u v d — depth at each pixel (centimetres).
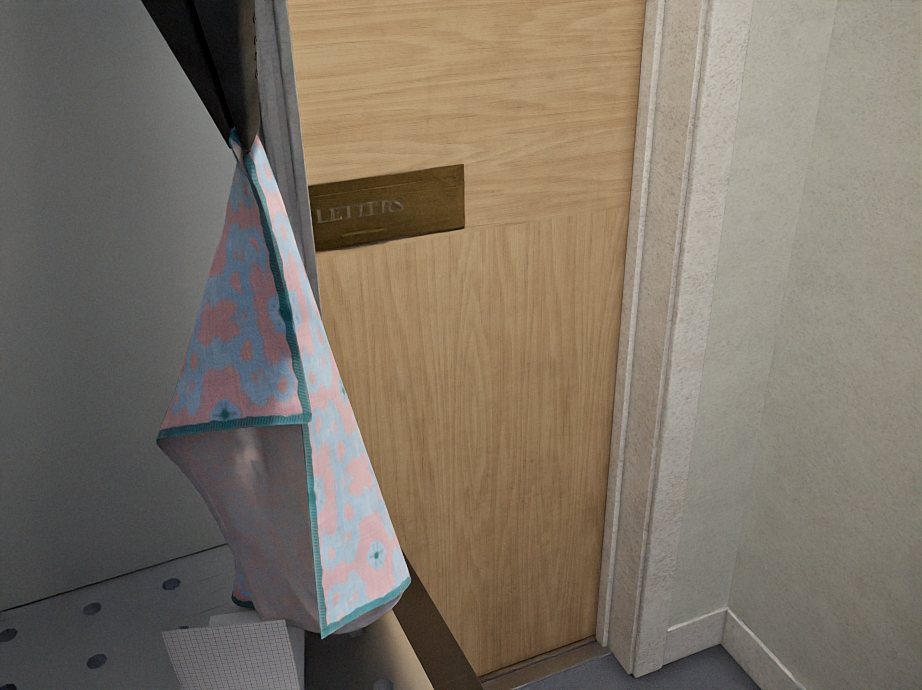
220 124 35.8
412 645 54.9
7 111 45.2
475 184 110.2
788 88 110.2
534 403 131.2
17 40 44.0
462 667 53.2
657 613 148.5
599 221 120.7
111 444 56.2
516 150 110.4
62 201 48.3
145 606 58.2
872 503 118.9
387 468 125.5
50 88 45.6
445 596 142.6
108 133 47.8
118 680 52.6
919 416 108.3
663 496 134.9
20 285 49.3
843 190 112.4
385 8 95.8
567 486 142.4
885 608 120.7
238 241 38.8
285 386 39.4
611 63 110.2
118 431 56.0
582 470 142.1
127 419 55.9
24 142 46.2
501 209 113.4
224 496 50.1
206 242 53.0
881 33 102.0
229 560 62.1
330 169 101.7
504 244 116.1
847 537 124.9
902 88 100.9
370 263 109.3
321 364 42.1
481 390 125.9
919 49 97.7
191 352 41.9
